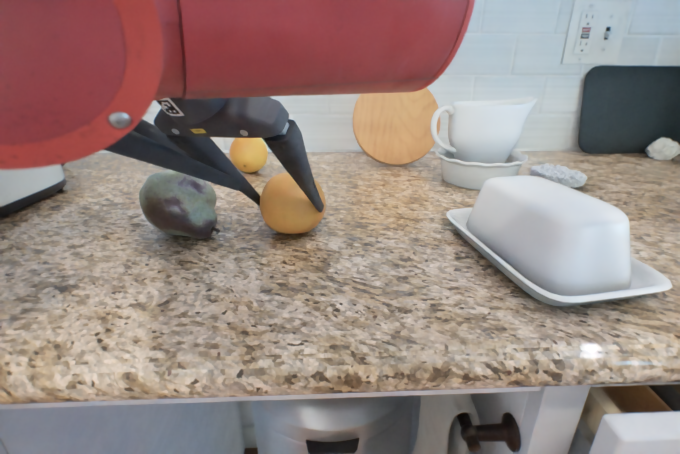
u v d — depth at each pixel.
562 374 0.239
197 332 0.253
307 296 0.293
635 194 0.540
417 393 0.297
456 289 0.304
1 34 0.081
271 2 0.105
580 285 0.280
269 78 0.126
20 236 0.396
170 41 0.101
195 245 0.378
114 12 0.086
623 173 0.651
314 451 0.515
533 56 0.759
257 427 0.612
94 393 0.228
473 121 0.533
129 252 0.363
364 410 0.535
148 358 0.232
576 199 0.308
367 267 0.337
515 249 0.321
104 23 0.087
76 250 0.366
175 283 0.310
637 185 0.583
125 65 0.096
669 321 0.266
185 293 0.297
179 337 0.248
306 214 0.372
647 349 0.245
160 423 0.599
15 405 0.283
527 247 0.307
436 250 0.369
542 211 0.296
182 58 0.107
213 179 0.323
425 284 0.311
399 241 0.388
